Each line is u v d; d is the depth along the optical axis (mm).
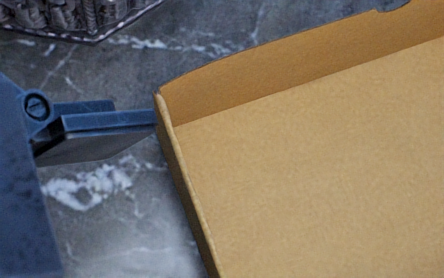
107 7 536
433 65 577
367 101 570
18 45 576
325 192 555
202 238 502
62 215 550
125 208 552
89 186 555
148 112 375
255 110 567
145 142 562
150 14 583
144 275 542
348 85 572
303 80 568
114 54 576
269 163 559
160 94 513
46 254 217
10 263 207
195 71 513
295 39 523
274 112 567
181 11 584
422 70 576
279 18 584
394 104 570
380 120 567
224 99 554
